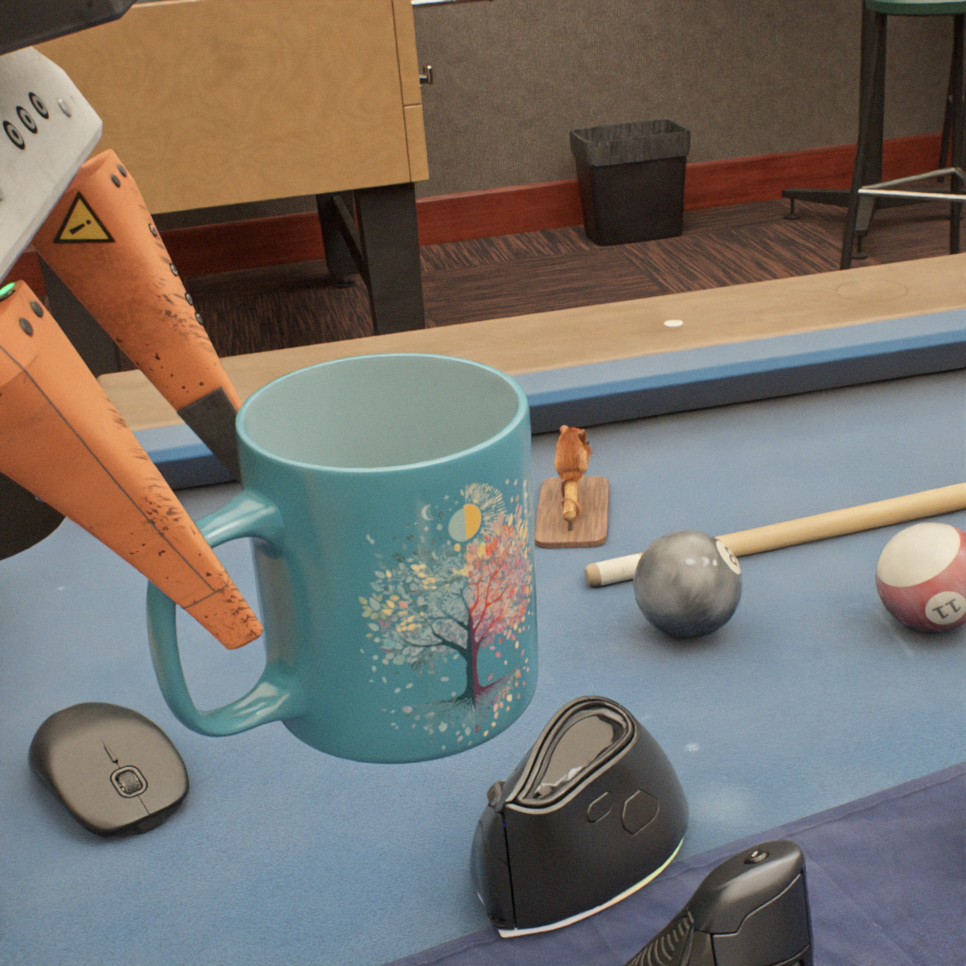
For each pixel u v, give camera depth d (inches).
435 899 23.53
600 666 29.53
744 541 33.05
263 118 102.40
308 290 160.91
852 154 181.04
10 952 23.17
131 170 101.94
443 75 167.00
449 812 25.56
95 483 14.04
